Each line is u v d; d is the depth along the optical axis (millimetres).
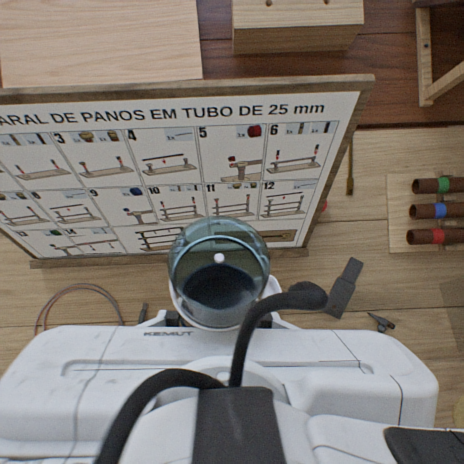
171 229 482
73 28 546
